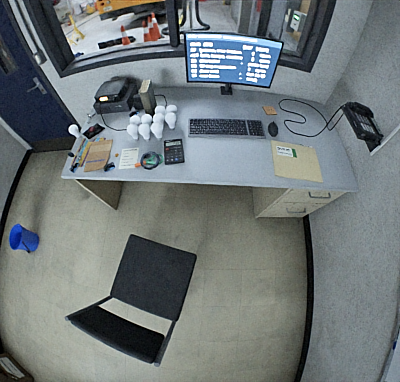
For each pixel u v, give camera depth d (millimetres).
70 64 950
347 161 806
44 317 1073
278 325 1047
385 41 261
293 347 933
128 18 5188
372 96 544
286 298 1137
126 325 558
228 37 649
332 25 481
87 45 3850
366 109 555
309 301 1065
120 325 543
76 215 1523
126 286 826
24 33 512
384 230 520
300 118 952
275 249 1319
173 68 982
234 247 1352
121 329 517
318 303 949
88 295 1207
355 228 756
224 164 821
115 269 1308
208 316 1132
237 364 930
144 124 801
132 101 1020
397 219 437
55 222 1497
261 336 1023
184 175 806
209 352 999
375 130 540
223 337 1049
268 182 772
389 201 505
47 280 1243
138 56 876
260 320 1084
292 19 971
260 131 878
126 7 3258
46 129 1501
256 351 967
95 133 925
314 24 565
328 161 809
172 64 954
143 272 858
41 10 444
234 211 1480
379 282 466
